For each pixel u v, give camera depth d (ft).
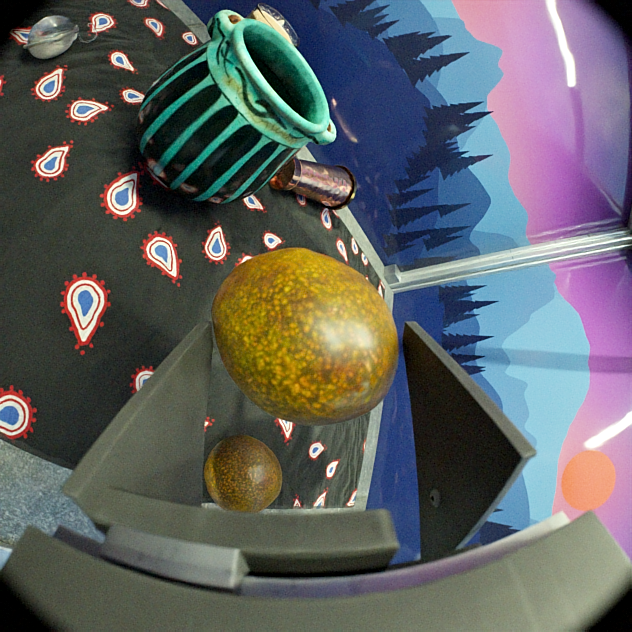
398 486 1.497
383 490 1.532
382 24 0.839
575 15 0.388
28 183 0.387
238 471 0.611
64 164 0.470
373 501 1.518
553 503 0.889
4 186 0.330
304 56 1.066
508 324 1.666
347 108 1.306
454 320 1.962
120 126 0.606
